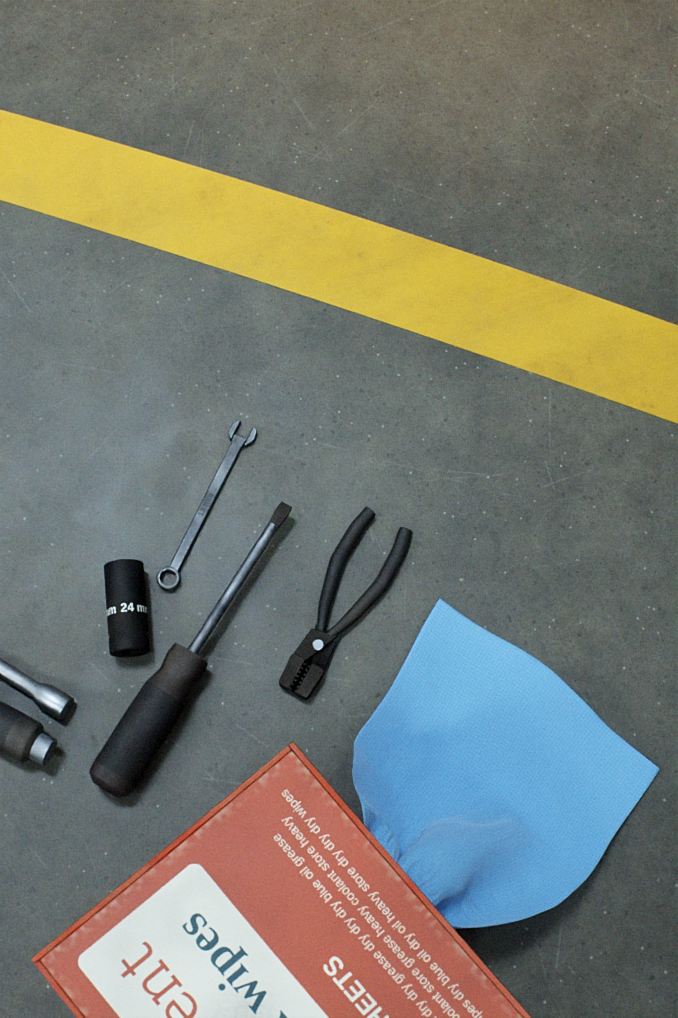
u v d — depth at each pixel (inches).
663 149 48.60
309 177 47.51
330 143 48.03
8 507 43.07
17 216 46.60
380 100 48.75
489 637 42.26
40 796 40.12
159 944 30.03
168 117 48.17
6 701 41.02
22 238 46.31
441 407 44.78
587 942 39.31
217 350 45.14
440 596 42.67
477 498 43.79
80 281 45.82
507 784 40.77
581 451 44.47
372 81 49.03
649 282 46.68
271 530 42.13
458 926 34.98
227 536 43.04
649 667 42.17
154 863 30.64
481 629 42.34
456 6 50.42
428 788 40.23
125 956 29.90
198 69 48.94
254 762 40.74
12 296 45.55
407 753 40.41
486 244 46.89
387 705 40.74
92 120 48.03
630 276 46.73
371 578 42.77
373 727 39.90
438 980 30.00
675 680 42.06
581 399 45.08
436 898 34.87
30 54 48.98
